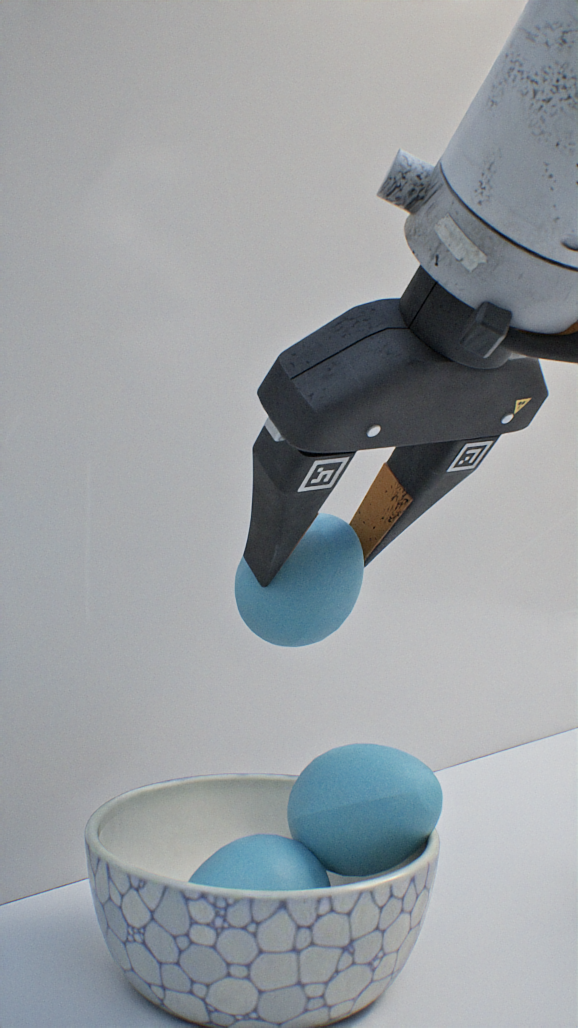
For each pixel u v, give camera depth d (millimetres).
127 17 588
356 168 728
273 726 706
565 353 401
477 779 820
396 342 413
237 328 661
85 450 587
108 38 580
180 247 625
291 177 685
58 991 480
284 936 424
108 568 603
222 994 433
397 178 397
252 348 671
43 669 577
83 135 573
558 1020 471
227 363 657
